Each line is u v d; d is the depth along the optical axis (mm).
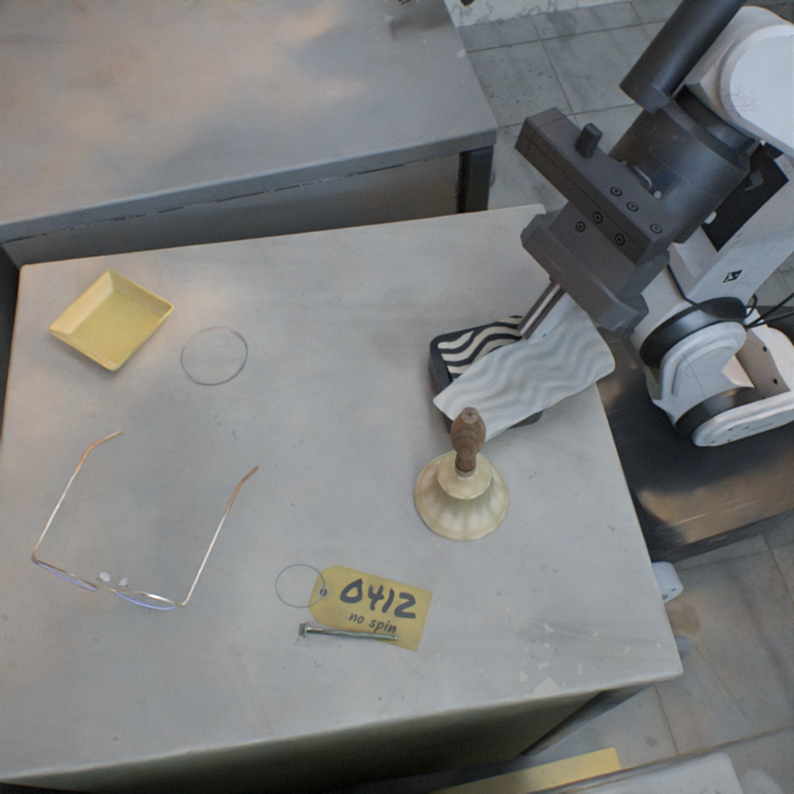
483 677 602
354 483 681
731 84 496
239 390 728
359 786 1322
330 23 975
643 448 1428
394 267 795
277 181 870
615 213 496
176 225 893
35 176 857
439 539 655
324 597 632
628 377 1501
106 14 991
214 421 712
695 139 531
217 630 622
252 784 963
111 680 605
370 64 938
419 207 967
